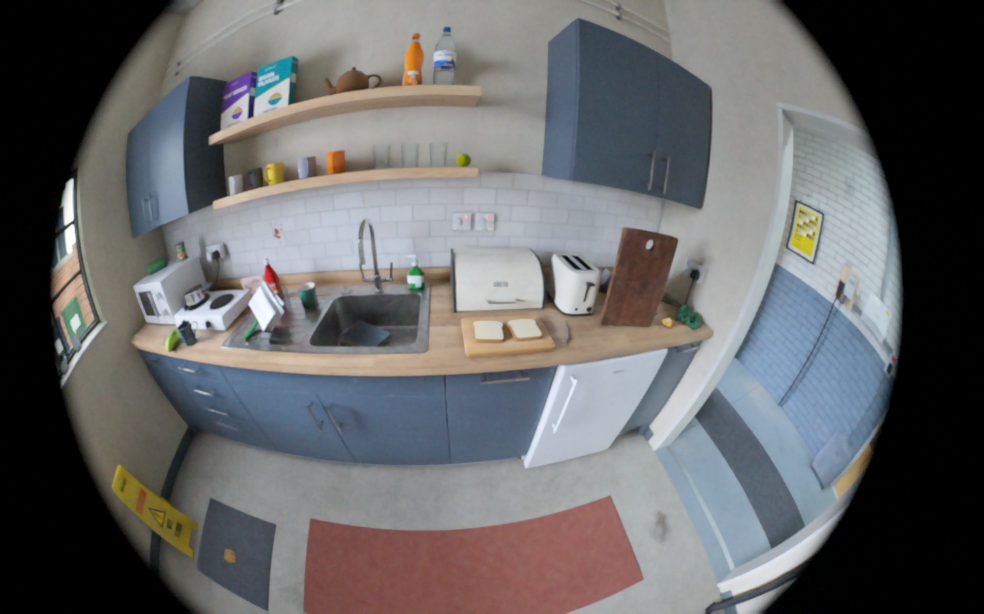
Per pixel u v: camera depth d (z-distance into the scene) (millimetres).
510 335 898
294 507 888
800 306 1151
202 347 687
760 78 336
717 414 1432
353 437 996
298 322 930
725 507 745
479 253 1136
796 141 785
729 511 703
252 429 942
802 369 1036
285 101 689
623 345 887
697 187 919
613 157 837
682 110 730
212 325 776
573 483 1190
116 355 389
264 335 830
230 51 486
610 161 844
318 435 977
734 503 733
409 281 1182
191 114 459
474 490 1176
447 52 709
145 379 629
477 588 676
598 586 610
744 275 775
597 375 928
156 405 678
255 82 612
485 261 1090
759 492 681
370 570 694
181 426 873
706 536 638
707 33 459
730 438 1194
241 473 931
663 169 869
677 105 719
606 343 899
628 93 705
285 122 774
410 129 978
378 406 904
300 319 947
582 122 765
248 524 664
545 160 1081
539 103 977
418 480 1206
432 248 1254
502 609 568
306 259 1176
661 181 896
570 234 1308
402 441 1036
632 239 826
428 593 635
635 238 822
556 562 780
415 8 663
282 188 812
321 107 706
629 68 648
